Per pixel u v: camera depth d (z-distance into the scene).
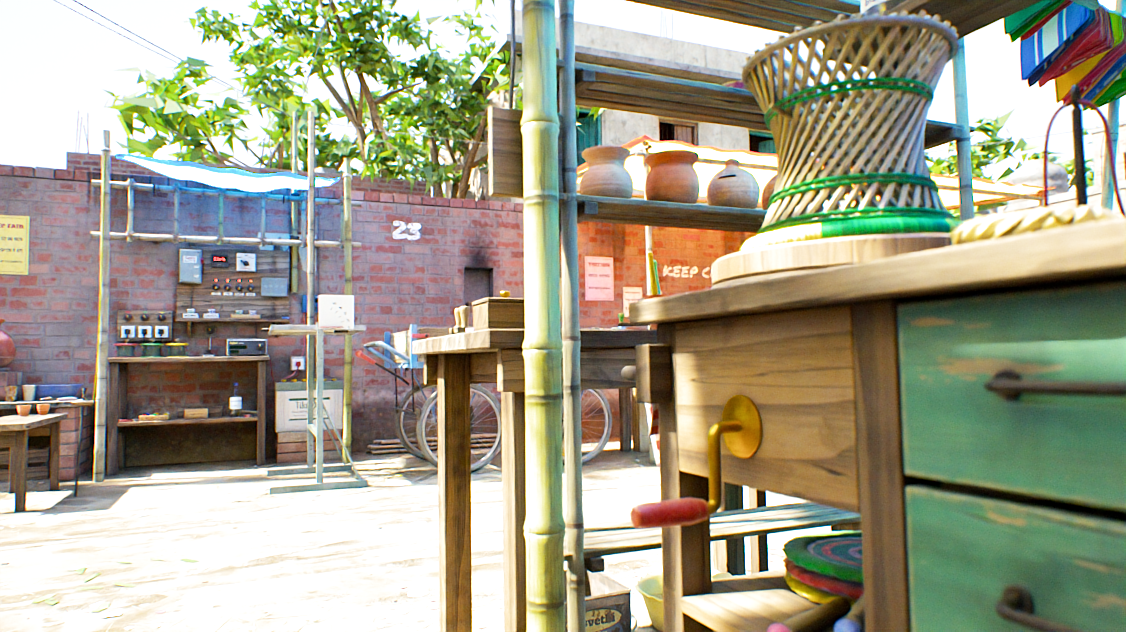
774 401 0.791
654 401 0.973
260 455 5.317
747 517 1.370
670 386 0.984
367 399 6.079
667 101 1.351
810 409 0.740
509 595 1.353
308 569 2.572
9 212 5.184
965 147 1.541
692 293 0.872
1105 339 0.485
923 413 0.616
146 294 5.488
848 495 0.692
